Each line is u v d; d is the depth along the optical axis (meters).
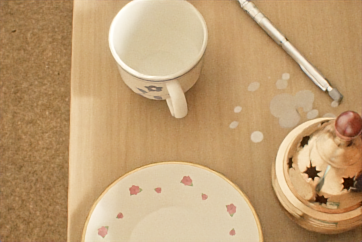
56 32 1.654
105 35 0.766
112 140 0.722
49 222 1.489
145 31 0.739
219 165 0.710
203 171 0.692
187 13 0.707
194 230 0.681
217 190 0.688
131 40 0.736
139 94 0.713
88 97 0.740
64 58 1.628
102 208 0.682
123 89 0.743
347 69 0.745
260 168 0.708
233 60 0.752
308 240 0.680
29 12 1.675
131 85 0.703
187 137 0.722
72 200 0.700
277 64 0.749
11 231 1.484
